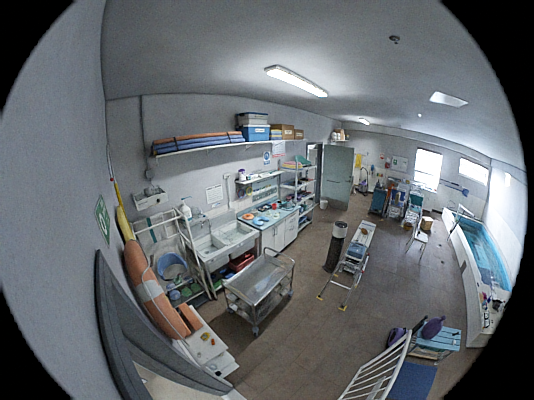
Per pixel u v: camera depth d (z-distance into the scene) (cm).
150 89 133.8
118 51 46.6
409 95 117.9
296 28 59.6
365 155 615.6
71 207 19.2
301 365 130.4
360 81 130.0
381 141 543.9
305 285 257.0
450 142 290.6
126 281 47.4
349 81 138.4
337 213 495.3
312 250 343.4
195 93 191.7
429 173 425.4
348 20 40.9
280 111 322.8
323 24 50.9
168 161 194.8
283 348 156.8
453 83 38.9
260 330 185.2
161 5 26.6
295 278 274.5
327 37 64.0
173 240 224.3
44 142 8.6
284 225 317.9
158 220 185.2
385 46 51.6
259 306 179.3
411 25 19.9
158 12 30.7
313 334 170.6
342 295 224.6
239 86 185.8
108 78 71.5
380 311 175.7
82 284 13.8
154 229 182.6
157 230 186.1
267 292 172.1
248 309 175.5
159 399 67.1
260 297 166.9
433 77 53.3
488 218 165.7
